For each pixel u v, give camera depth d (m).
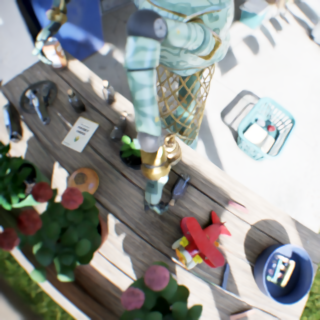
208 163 0.633
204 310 0.412
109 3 1.985
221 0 0.527
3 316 0.066
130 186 0.519
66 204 0.256
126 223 0.467
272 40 2.801
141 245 0.452
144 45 0.281
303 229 0.613
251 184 1.547
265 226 0.582
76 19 1.256
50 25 0.416
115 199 0.487
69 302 0.271
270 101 1.757
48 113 0.527
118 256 0.418
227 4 0.550
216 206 0.570
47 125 0.509
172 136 0.511
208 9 0.501
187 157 0.620
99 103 0.609
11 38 0.860
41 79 0.571
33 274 0.213
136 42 0.276
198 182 0.591
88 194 0.329
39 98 0.504
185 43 0.388
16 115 0.480
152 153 0.373
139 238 0.459
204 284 0.448
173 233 0.494
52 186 0.437
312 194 1.673
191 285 0.438
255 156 1.664
